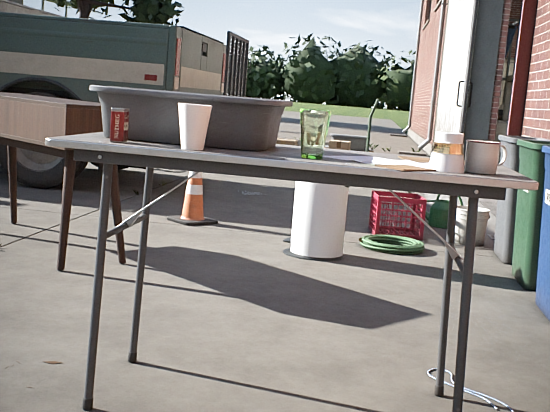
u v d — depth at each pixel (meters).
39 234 4.423
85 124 3.529
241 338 2.847
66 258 3.887
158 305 3.187
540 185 3.924
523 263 4.059
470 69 9.438
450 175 1.833
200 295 3.396
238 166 1.927
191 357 2.602
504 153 1.977
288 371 2.545
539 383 2.630
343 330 3.051
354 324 3.146
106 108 2.085
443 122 11.973
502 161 1.978
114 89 2.038
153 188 6.819
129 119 2.077
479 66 9.691
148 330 2.851
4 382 2.263
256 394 2.328
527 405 2.421
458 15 11.178
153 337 2.776
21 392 2.201
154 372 2.438
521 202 4.205
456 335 3.110
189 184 5.204
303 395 2.350
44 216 5.006
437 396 2.433
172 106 2.052
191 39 6.367
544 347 3.047
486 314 3.473
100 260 2.058
